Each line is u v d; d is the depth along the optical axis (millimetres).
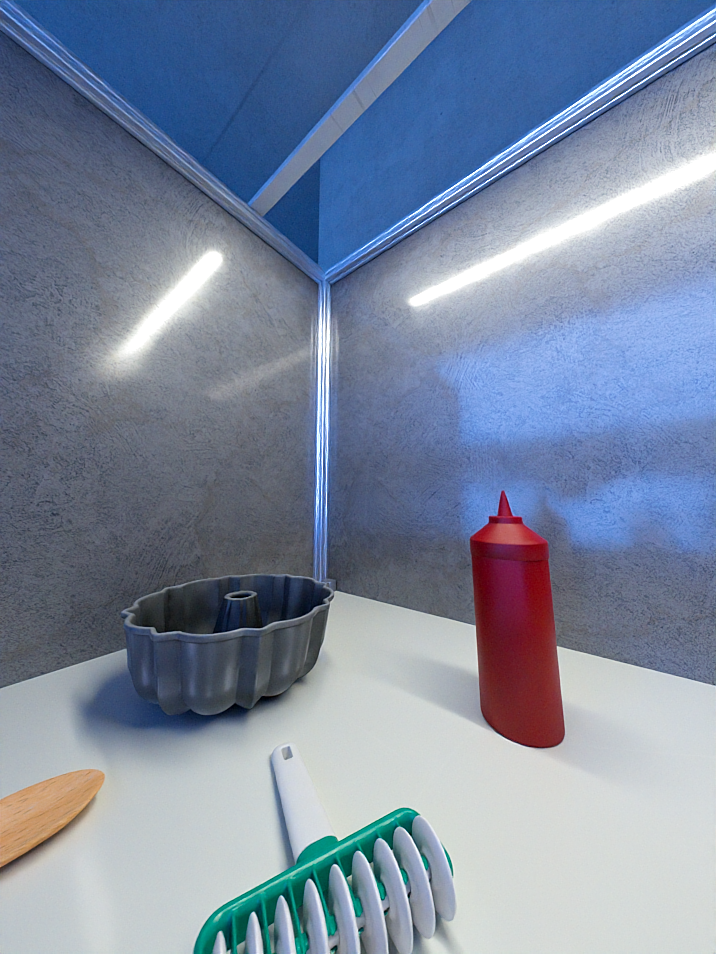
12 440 387
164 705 288
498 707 289
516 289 561
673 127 445
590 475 459
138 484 491
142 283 524
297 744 275
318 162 1176
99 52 887
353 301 834
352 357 811
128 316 502
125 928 157
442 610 578
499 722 287
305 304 846
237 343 661
